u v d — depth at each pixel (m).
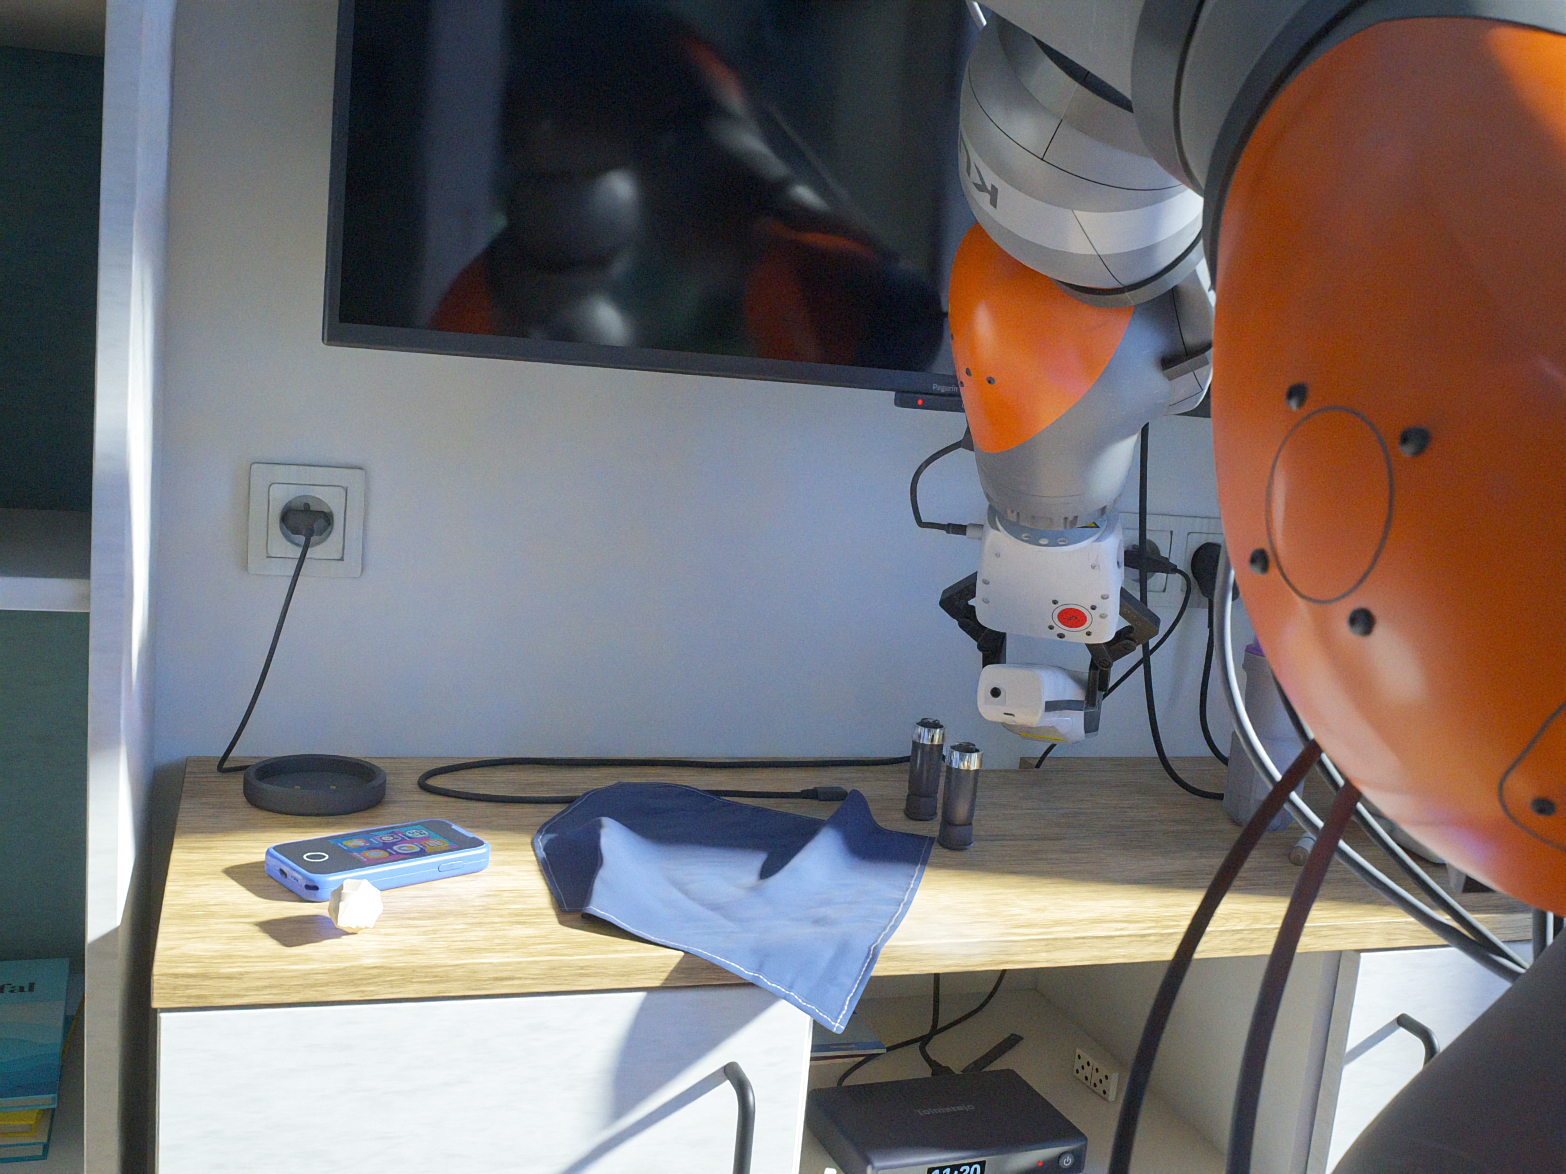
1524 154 0.285
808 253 1.109
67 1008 1.043
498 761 1.192
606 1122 0.866
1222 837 1.173
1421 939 1.028
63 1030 1.009
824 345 1.124
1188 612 1.398
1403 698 0.275
